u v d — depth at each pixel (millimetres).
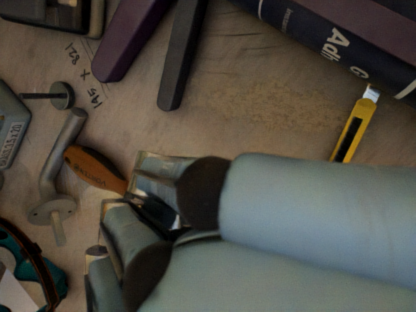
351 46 150
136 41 238
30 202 386
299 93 210
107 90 288
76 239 359
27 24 272
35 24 263
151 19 226
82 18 244
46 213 319
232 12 219
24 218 400
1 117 360
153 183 80
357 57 152
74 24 242
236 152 241
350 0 139
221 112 240
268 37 211
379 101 189
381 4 138
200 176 53
